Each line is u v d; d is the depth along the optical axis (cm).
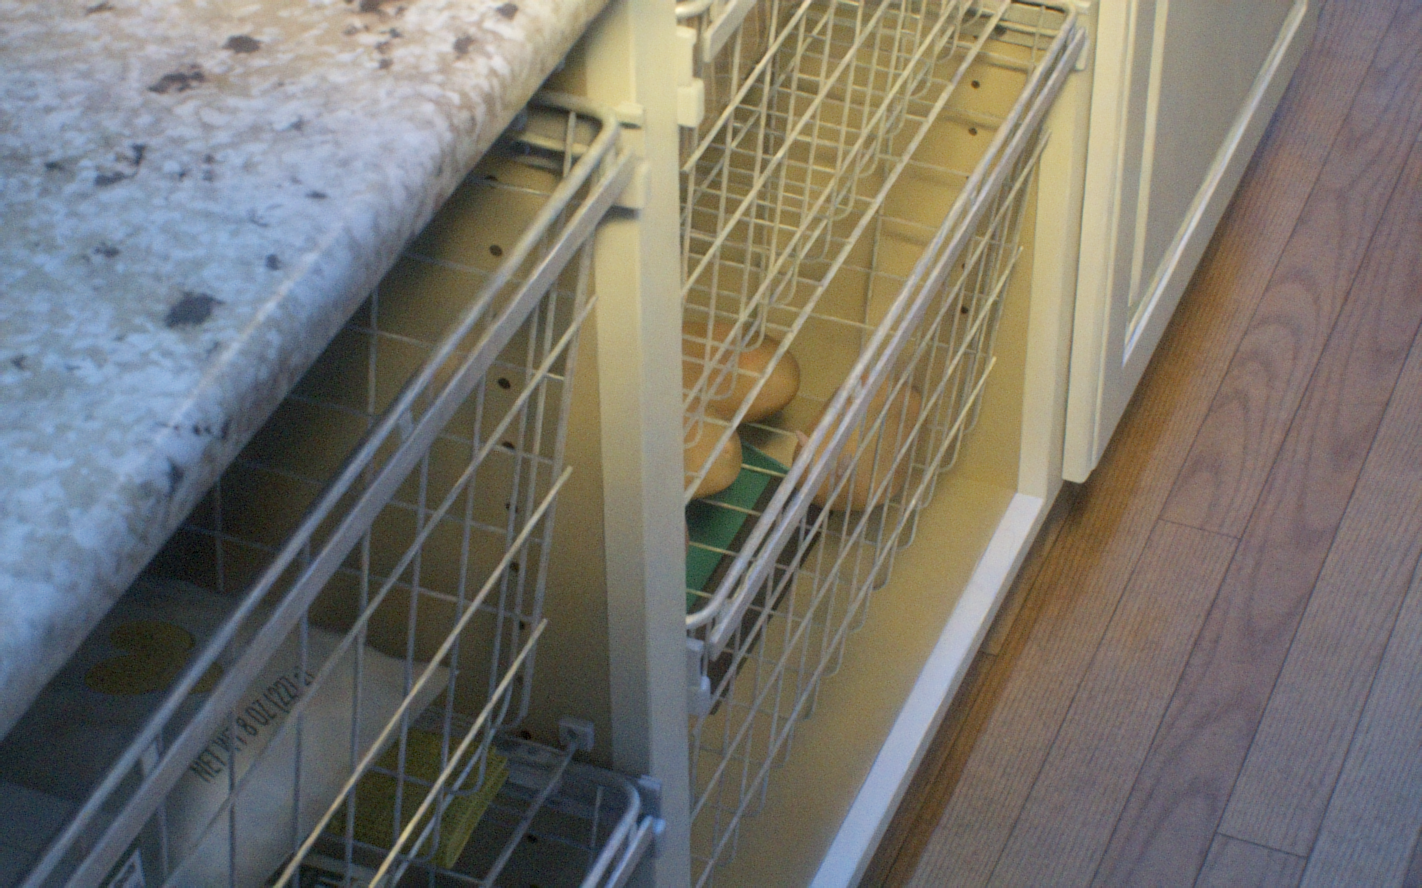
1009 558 195.8
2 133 91.8
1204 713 204.5
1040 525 200.8
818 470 147.7
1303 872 194.0
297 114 92.4
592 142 116.7
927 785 199.9
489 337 106.4
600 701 135.8
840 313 197.7
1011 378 195.5
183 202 89.1
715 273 135.5
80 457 80.6
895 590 193.7
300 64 94.5
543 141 117.3
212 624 126.5
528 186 120.1
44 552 77.9
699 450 184.0
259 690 123.9
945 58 167.2
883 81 186.0
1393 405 228.3
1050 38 179.4
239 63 94.5
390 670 129.2
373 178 90.0
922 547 196.6
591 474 127.9
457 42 95.3
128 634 124.4
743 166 193.7
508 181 120.3
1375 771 200.4
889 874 194.2
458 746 134.6
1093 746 202.4
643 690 134.2
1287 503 220.2
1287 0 227.0
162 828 95.1
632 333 122.4
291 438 133.4
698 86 119.8
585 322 123.1
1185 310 237.1
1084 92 183.1
